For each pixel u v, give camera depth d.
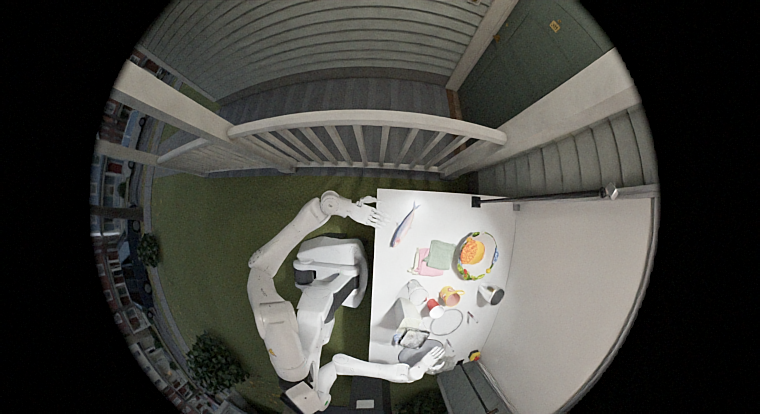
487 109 1.065
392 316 0.771
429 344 0.756
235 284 1.494
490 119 1.051
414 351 0.754
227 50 0.692
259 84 1.417
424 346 0.755
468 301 0.770
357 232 1.514
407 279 0.779
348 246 1.135
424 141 1.542
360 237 1.486
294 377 0.220
